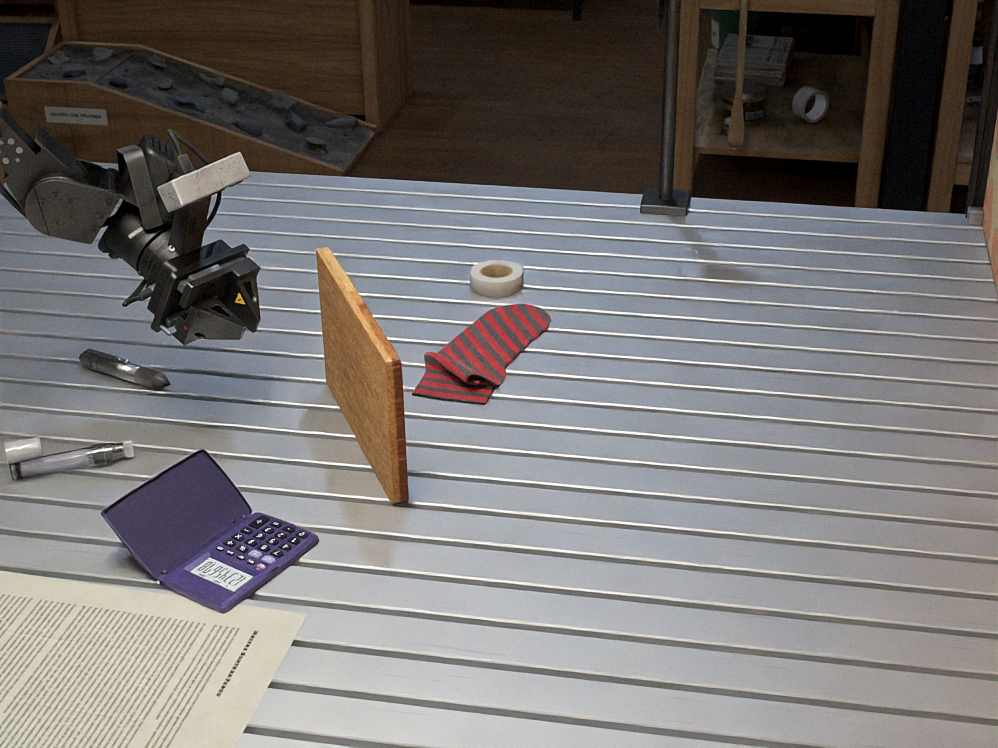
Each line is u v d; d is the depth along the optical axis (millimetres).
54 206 1408
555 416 1509
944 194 4061
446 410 1523
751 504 1372
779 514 1354
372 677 1169
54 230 1419
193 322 1423
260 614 1238
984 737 1100
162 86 4612
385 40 4793
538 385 1564
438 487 1400
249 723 1125
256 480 1415
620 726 1124
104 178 1459
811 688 1150
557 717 1131
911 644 1193
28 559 1310
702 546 1313
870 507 1361
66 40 4885
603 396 1543
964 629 1210
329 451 1458
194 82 4722
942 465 1420
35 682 1168
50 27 5014
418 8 6108
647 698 1143
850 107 4455
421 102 5096
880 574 1274
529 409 1522
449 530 1340
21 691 1159
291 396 1552
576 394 1547
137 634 1218
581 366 1599
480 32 5801
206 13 4783
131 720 1129
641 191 4383
